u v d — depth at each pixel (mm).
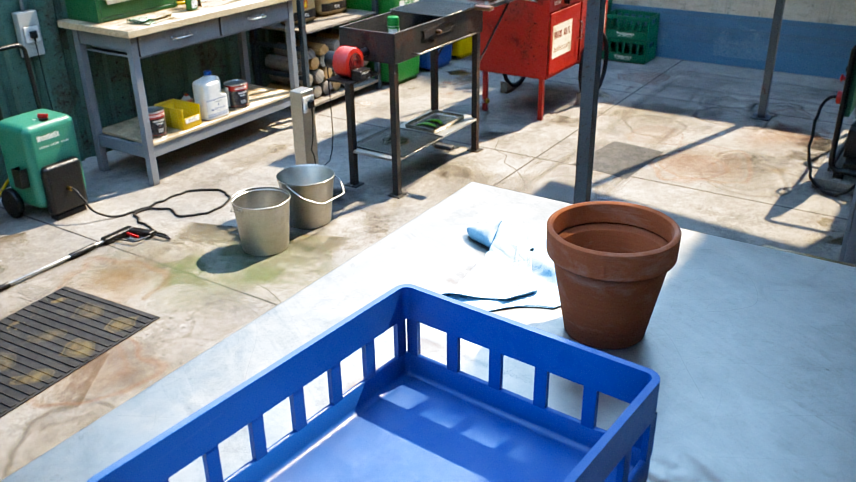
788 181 4810
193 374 980
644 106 6138
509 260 1212
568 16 5746
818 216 4375
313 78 6082
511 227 1287
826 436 865
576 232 1058
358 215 4468
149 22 4585
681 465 829
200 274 3894
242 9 5059
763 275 1176
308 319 1087
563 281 997
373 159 5226
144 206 4615
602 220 1067
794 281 1159
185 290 3760
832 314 1080
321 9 6196
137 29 4468
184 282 3827
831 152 4644
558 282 1017
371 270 1205
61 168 4386
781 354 1000
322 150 5387
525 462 827
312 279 3836
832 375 960
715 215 4404
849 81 4462
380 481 805
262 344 1035
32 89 4458
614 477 806
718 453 844
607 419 895
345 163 5170
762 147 5323
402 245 1277
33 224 4422
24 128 4230
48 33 4726
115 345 3358
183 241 4212
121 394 3068
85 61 4823
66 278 3877
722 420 890
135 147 4853
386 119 5946
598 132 5629
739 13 6954
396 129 4522
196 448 723
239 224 4006
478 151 5317
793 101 6198
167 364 3237
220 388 954
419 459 833
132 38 4520
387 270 1205
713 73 6929
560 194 4685
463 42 7406
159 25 4577
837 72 6717
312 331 1060
